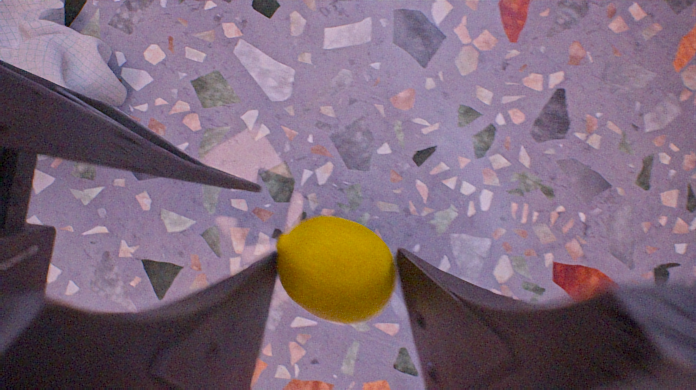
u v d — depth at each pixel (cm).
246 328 10.1
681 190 28.4
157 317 5.5
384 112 26.7
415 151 26.8
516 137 27.4
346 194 26.5
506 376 6.0
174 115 25.6
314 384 26.3
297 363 26.2
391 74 26.7
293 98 26.2
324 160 26.4
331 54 26.4
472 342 7.2
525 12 27.5
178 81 25.6
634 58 28.1
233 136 25.9
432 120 26.9
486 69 27.2
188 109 25.6
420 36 26.9
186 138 25.6
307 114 26.3
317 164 26.3
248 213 26.0
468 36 27.1
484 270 27.2
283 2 26.1
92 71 21.6
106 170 25.2
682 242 28.4
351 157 26.5
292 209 26.2
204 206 25.7
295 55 26.2
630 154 28.1
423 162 26.9
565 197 27.7
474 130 27.2
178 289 25.6
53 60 19.7
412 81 26.8
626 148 28.1
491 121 27.3
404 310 26.8
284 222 26.1
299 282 12.4
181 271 25.6
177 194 25.6
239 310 9.4
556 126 27.6
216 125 25.8
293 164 26.2
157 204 25.5
